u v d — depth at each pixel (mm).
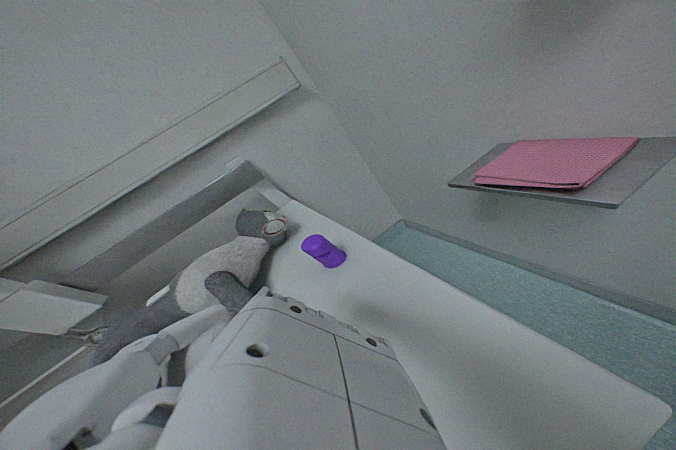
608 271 571
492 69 362
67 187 541
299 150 815
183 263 815
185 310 332
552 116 362
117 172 572
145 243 590
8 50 439
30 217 536
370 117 684
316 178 905
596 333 632
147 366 69
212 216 782
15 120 483
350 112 732
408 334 205
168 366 339
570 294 727
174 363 337
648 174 268
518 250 767
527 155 381
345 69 581
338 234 392
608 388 129
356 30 464
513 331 170
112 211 641
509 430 135
